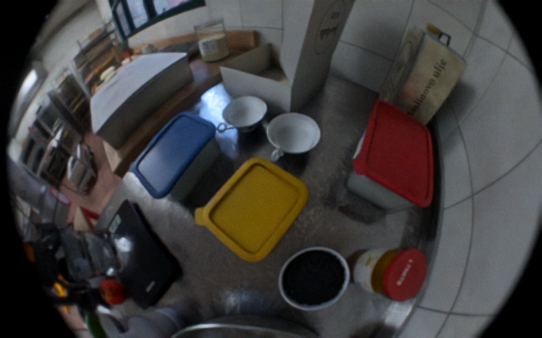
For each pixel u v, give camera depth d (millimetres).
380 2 216
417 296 111
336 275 173
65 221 139
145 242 203
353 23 320
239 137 348
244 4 411
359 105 409
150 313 103
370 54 373
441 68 156
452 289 63
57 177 952
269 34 499
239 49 597
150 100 362
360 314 151
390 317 121
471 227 96
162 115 379
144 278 162
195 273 199
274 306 175
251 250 176
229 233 187
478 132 132
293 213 197
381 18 256
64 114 952
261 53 445
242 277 203
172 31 685
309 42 208
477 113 135
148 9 550
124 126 313
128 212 230
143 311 126
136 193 272
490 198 74
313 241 234
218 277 200
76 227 222
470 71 142
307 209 264
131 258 178
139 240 202
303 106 399
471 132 155
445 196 199
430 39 131
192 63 560
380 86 438
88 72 1325
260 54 445
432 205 215
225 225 192
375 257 158
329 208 264
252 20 468
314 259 189
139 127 359
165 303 154
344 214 256
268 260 219
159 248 202
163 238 227
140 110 344
